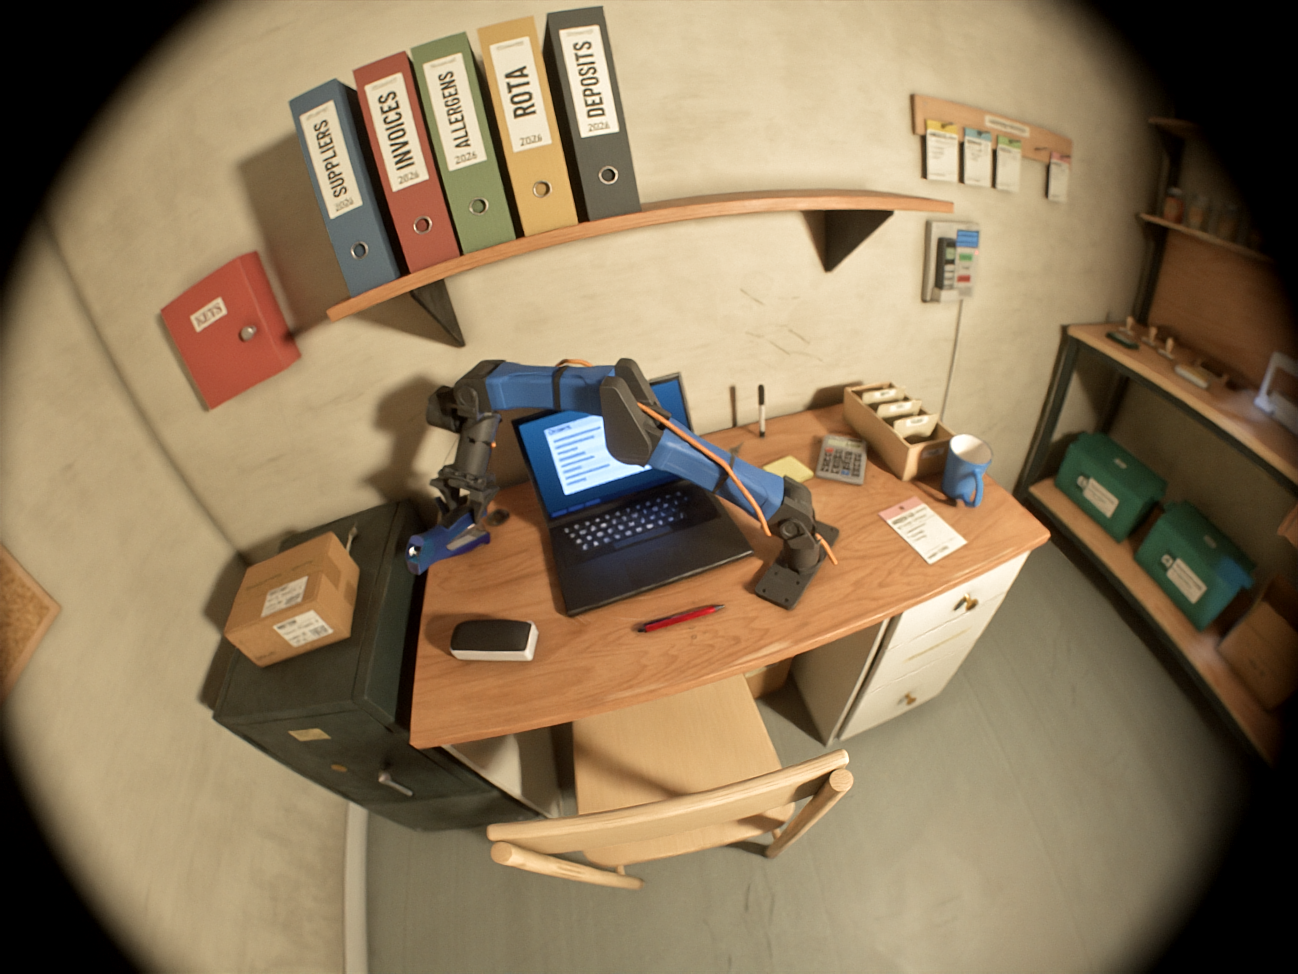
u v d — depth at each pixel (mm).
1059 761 880
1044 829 759
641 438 600
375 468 946
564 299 826
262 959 472
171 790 503
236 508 889
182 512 773
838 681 975
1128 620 1104
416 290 566
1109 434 1446
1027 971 499
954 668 999
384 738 676
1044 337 1120
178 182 419
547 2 441
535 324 844
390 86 342
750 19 507
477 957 790
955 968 582
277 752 663
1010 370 1181
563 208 510
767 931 793
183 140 375
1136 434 1287
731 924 824
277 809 780
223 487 843
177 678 637
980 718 1073
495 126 581
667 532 827
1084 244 900
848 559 729
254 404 759
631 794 747
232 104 379
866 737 1138
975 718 1078
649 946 806
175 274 523
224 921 450
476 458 698
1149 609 937
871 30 519
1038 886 652
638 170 691
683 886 922
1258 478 712
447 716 619
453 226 507
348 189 412
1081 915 539
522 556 863
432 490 1022
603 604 732
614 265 804
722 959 755
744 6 487
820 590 694
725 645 651
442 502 823
